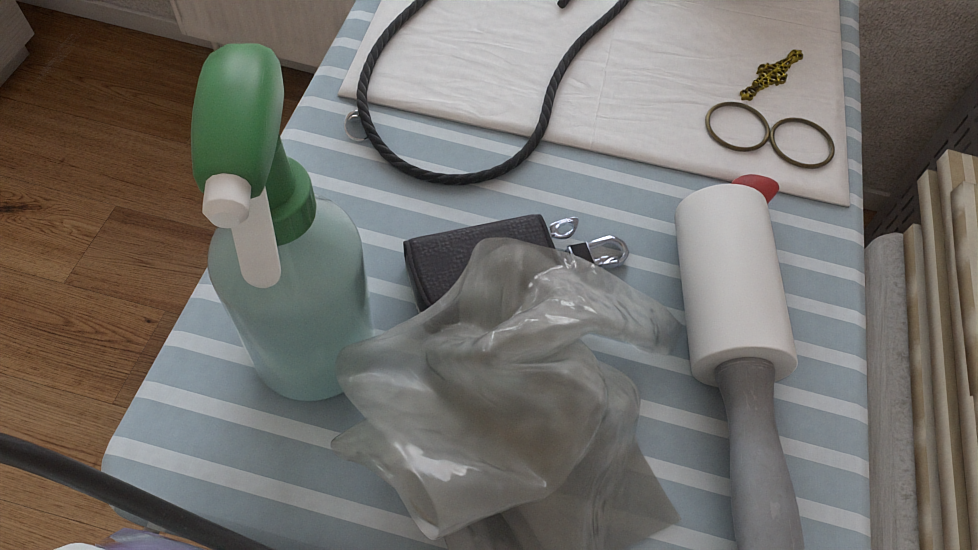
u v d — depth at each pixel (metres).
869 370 0.876
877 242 0.963
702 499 0.359
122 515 0.342
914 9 1.222
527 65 0.506
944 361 0.773
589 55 0.517
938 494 0.737
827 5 0.568
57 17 1.719
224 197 0.204
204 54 1.696
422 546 0.337
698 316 0.373
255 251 0.246
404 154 0.458
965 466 0.694
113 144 1.537
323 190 0.438
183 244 1.424
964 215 0.805
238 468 0.349
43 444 1.203
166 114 1.592
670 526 0.351
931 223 0.875
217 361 0.376
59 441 1.208
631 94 0.499
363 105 0.462
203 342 0.381
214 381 0.370
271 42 1.484
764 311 0.359
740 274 0.369
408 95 0.481
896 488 0.779
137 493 0.234
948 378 0.763
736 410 0.351
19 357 1.277
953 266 0.805
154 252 1.410
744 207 0.392
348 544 0.335
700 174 0.468
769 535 0.316
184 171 1.516
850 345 0.412
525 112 0.482
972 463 0.685
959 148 1.212
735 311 0.359
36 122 1.551
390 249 0.420
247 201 0.210
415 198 0.441
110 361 1.287
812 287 0.430
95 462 1.195
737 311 0.359
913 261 0.892
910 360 0.840
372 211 0.433
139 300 1.354
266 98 0.223
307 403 0.368
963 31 1.232
